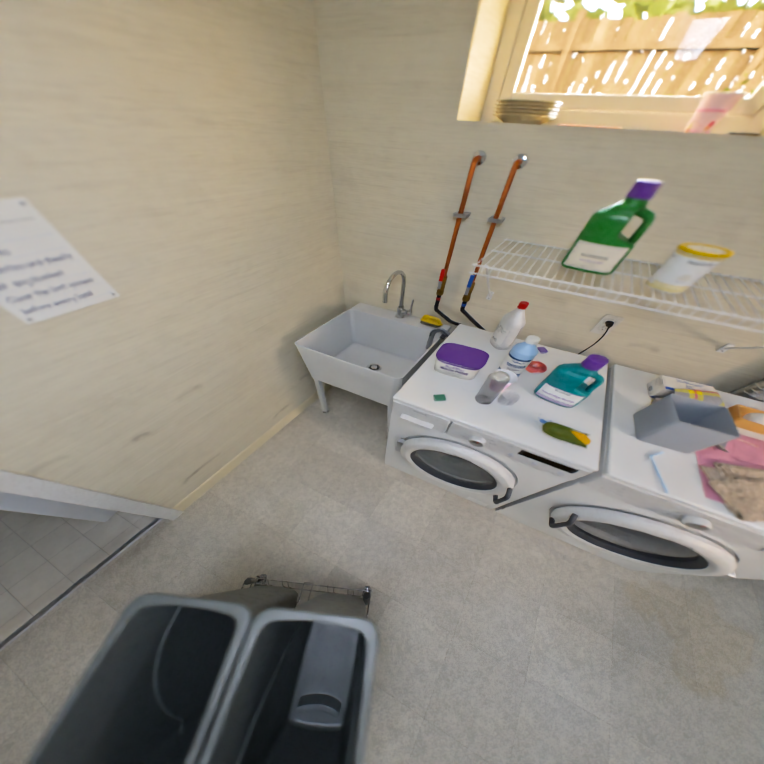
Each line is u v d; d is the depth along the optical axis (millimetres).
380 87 895
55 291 676
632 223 894
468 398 1005
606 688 1086
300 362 1709
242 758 601
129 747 654
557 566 1386
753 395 1070
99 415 907
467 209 1064
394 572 1337
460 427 955
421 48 792
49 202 601
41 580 1256
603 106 869
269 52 786
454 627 1200
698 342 1085
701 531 837
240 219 959
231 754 560
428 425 1021
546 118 833
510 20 816
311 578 1306
